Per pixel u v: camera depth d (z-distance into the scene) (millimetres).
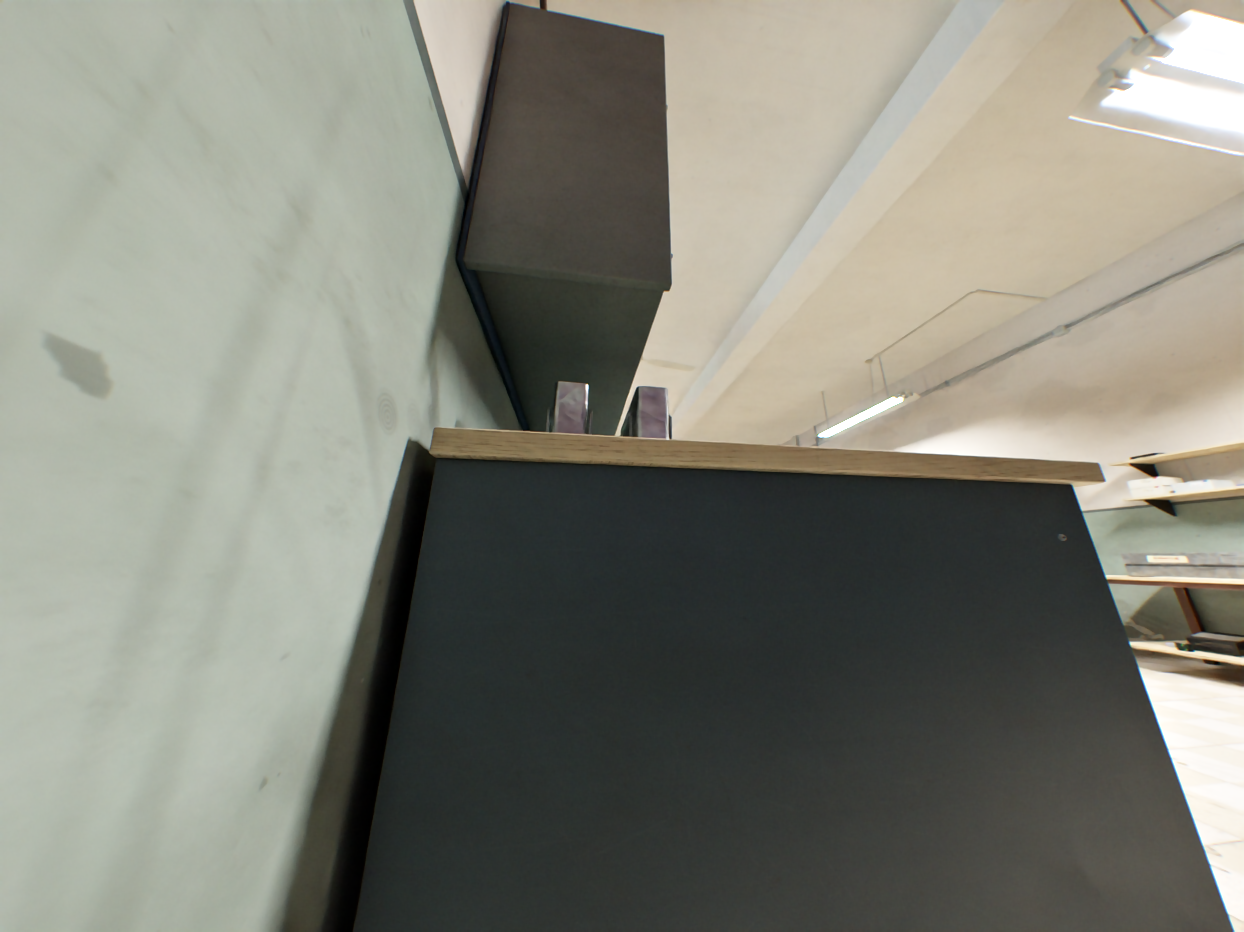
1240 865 672
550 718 232
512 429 659
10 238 77
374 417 215
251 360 134
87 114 87
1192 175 1918
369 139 196
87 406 90
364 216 196
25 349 79
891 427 4169
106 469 94
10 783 81
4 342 77
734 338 3145
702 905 216
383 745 248
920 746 260
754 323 2788
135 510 101
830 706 259
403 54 226
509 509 266
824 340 3376
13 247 77
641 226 373
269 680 150
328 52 163
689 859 221
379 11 199
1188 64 1047
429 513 257
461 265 335
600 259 353
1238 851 705
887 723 261
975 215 2146
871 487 317
